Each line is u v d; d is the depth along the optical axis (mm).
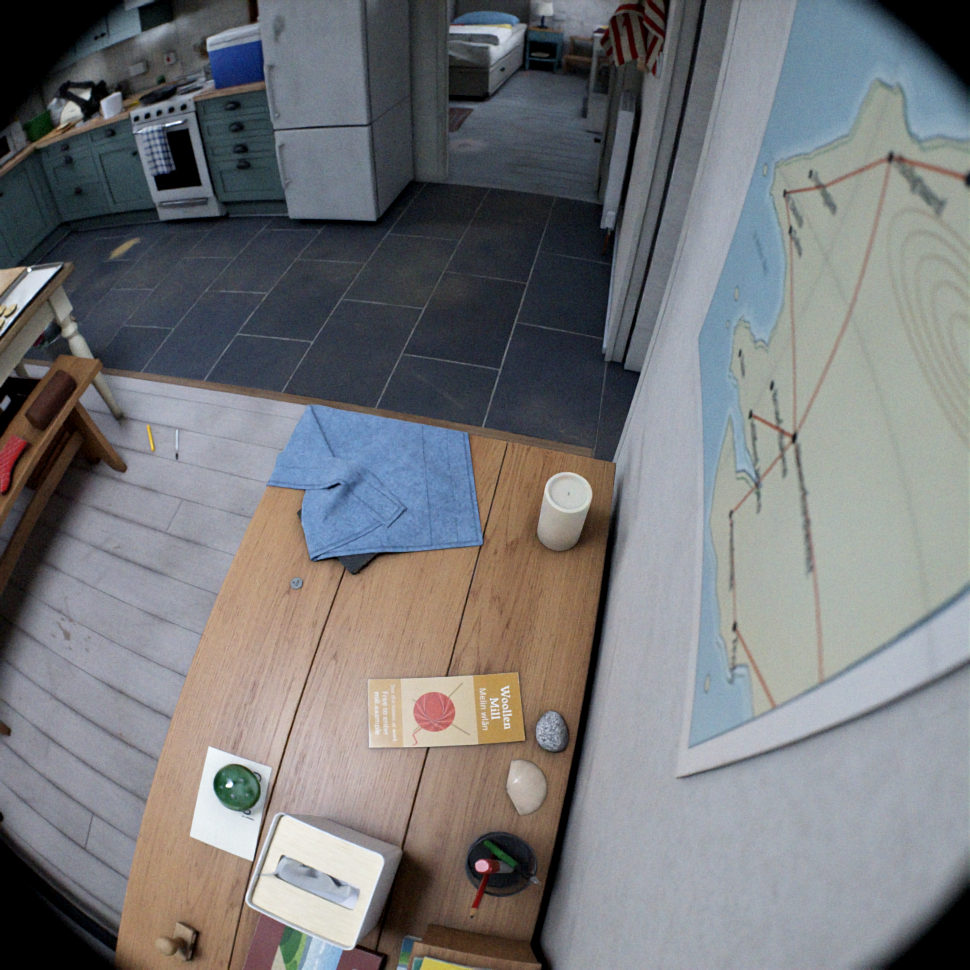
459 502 901
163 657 1419
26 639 1368
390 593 812
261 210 2817
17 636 1367
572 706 728
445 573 835
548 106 4146
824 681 176
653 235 1674
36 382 1599
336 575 823
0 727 1119
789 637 217
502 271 2498
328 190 2545
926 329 141
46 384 1348
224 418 1944
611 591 828
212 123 2246
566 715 720
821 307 235
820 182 232
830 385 220
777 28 284
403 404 2002
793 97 262
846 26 166
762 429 306
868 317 185
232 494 1757
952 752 97
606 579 913
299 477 913
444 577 831
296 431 971
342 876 466
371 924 487
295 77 1980
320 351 2153
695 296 579
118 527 1655
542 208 2892
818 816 151
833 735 163
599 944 333
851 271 201
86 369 1479
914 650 126
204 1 1953
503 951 466
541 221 2800
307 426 972
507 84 4595
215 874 547
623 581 739
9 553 1297
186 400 1994
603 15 4520
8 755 1117
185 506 1720
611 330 2041
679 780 314
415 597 811
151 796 596
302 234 2694
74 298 2465
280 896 442
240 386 2042
